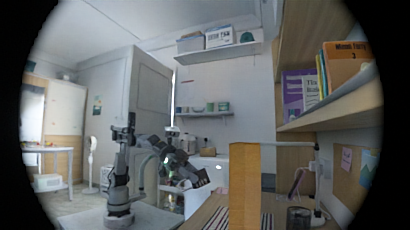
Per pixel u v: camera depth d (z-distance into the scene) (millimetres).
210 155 1720
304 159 873
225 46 1858
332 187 644
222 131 2073
